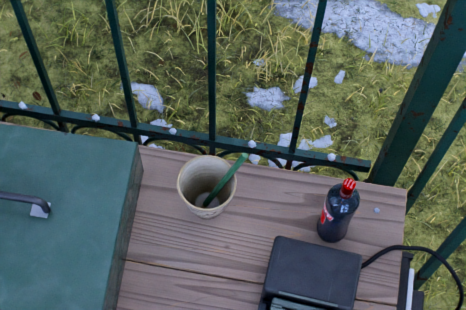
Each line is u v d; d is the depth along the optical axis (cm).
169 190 100.3
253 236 97.7
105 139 93.1
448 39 117.9
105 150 92.5
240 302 93.8
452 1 112.3
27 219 88.1
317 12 125.8
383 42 221.6
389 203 100.2
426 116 140.6
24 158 91.7
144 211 98.8
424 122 142.7
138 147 94.2
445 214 197.8
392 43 221.4
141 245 96.7
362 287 95.0
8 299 83.7
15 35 219.4
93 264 86.0
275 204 99.8
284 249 91.0
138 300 93.5
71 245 86.9
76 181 90.5
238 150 178.5
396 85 214.0
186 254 96.4
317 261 90.4
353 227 98.6
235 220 98.6
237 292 94.3
